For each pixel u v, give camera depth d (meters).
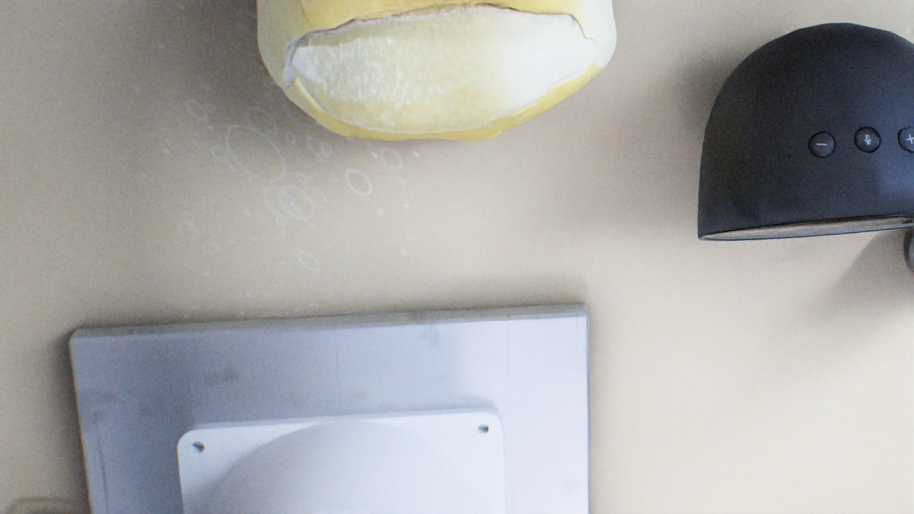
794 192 0.563
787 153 0.567
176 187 0.621
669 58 0.641
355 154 0.630
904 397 0.714
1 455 0.643
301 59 0.560
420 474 0.625
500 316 0.652
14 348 0.630
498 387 0.661
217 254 0.633
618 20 0.632
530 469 0.676
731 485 0.713
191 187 0.622
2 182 0.607
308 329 0.637
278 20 0.560
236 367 0.636
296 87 0.567
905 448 0.724
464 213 0.647
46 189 0.612
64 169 0.610
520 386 0.662
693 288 0.677
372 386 0.650
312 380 0.644
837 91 0.569
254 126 0.619
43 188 0.611
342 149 0.628
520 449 0.672
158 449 0.641
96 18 0.594
